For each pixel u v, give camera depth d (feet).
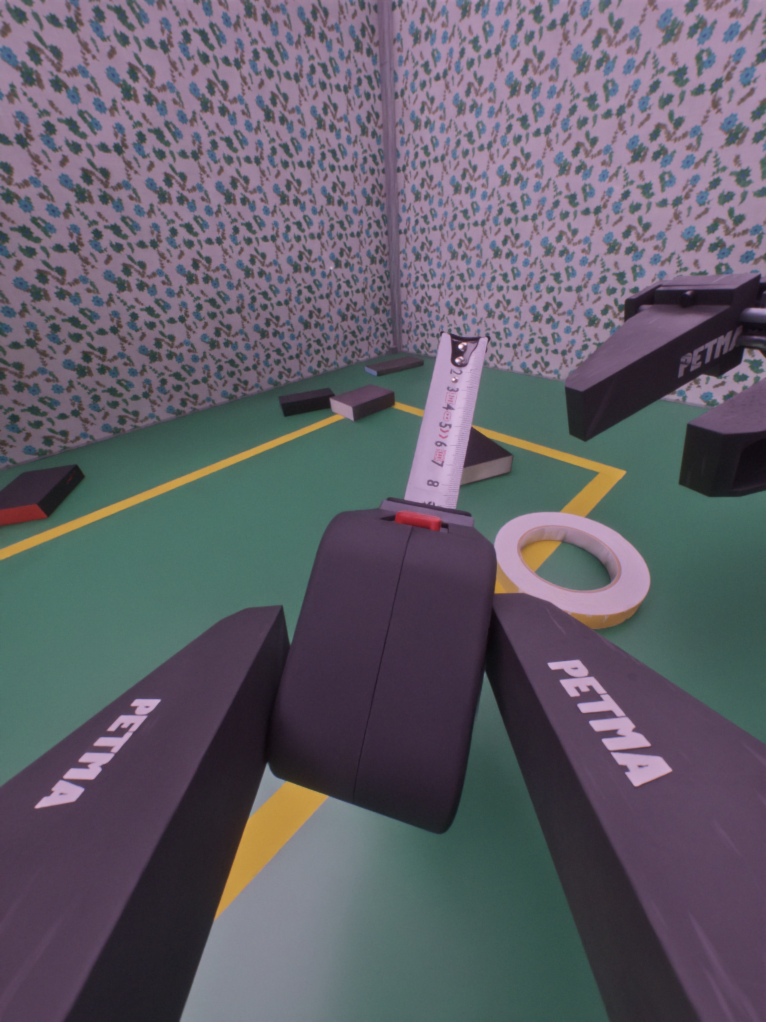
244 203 1.978
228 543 1.191
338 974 0.468
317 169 2.163
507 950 0.476
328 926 0.502
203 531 1.252
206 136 1.759
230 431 1.961
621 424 1.734
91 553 1.192
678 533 1.098
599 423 0.493
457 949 0.479
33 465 1.766
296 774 0.251
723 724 0.176
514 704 0.243
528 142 1.861
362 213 2.471
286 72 1.872
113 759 0.179
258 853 0.567
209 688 0.221
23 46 1.315
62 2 1.334
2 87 1.319
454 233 2.363
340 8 1.920
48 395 1.745
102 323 1.775
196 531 1.254
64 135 1.461
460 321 2.628
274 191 2.054
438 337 2.835
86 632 0.934
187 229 1.854
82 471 1.681
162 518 1.331
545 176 1.874
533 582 0.904
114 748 0.184
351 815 0.599
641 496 1.260
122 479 1.594
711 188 1.489
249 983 0.467
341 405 1.991
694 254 1.611
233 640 0.266
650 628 0.844
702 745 0.166
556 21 1.593
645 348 0.468
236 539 1.205
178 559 1.142
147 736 0.191
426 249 2.563
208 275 1.999
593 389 0.458
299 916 0.511
